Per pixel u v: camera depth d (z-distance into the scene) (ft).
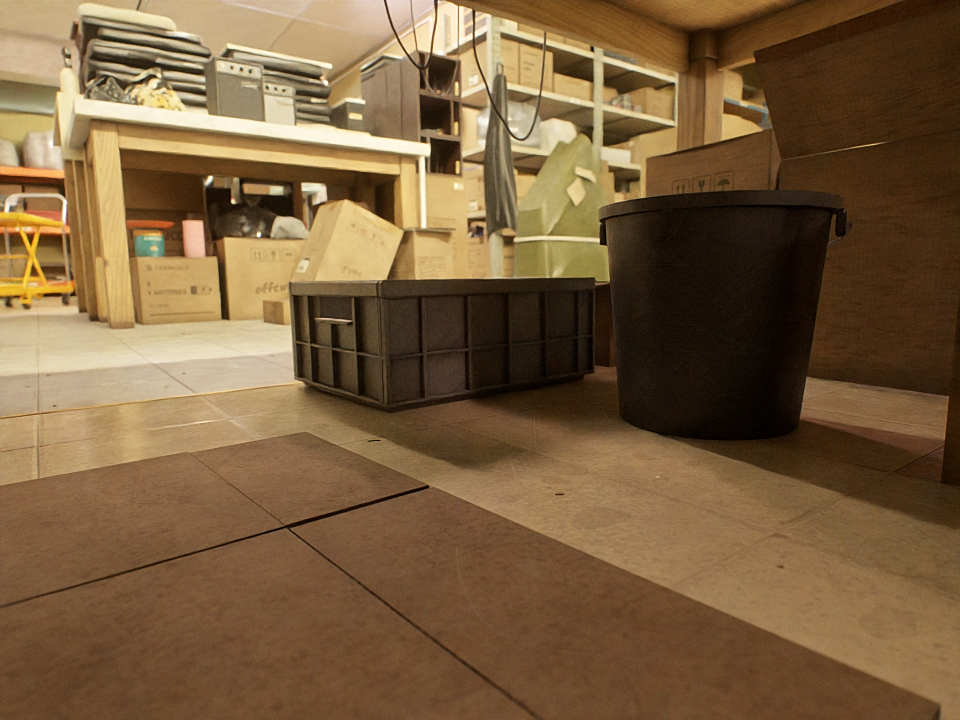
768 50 3.012
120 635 0.922
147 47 9.014
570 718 0.740
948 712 0.770
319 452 1.895
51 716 0.747
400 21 19.544
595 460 1.866
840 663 0.833
